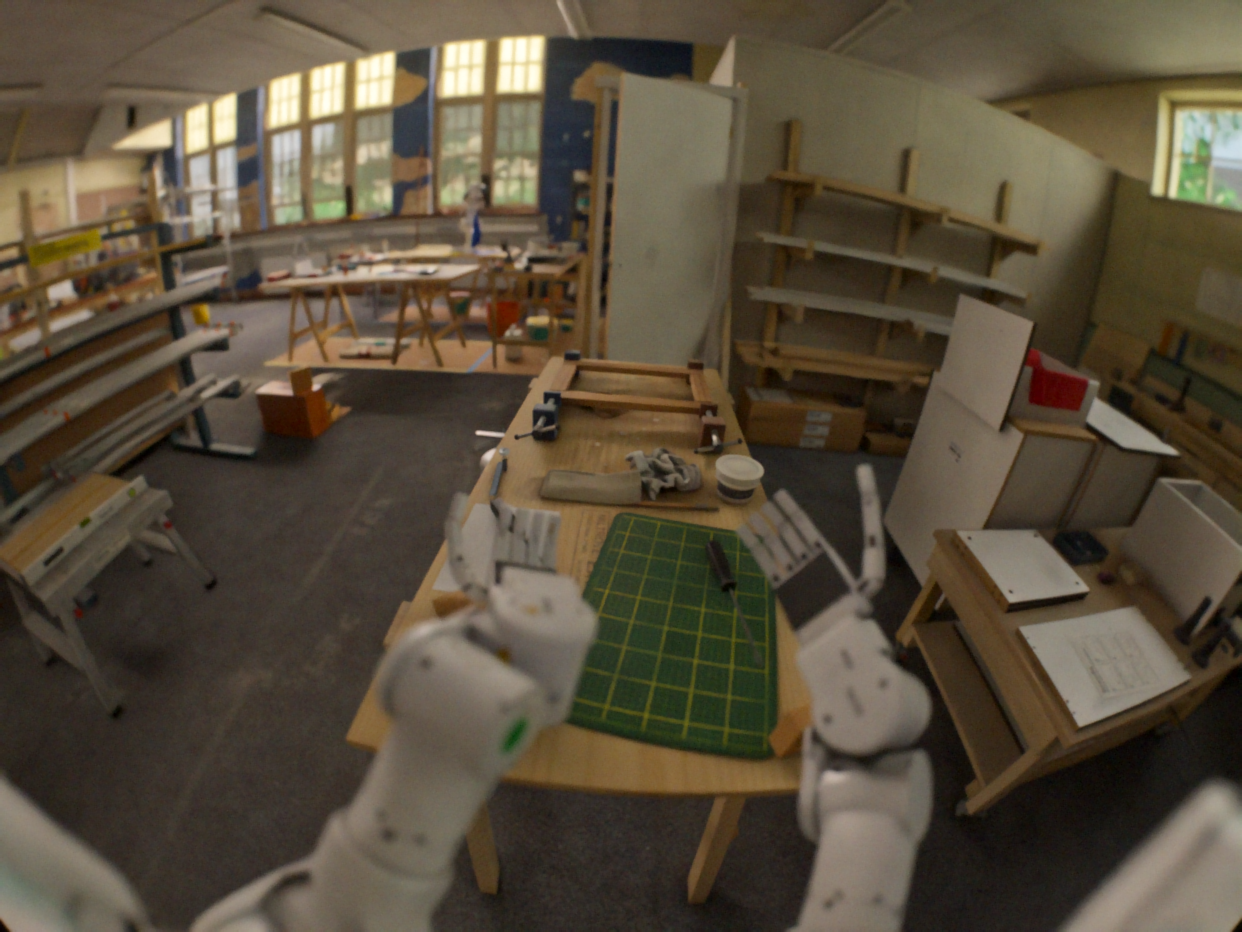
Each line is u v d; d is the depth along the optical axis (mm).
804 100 2228
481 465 1723
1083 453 1117
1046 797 825
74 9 902
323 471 2250
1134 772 765
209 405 2873
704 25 3367
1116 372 1970
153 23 1631
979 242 2486
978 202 2366
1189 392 1659
